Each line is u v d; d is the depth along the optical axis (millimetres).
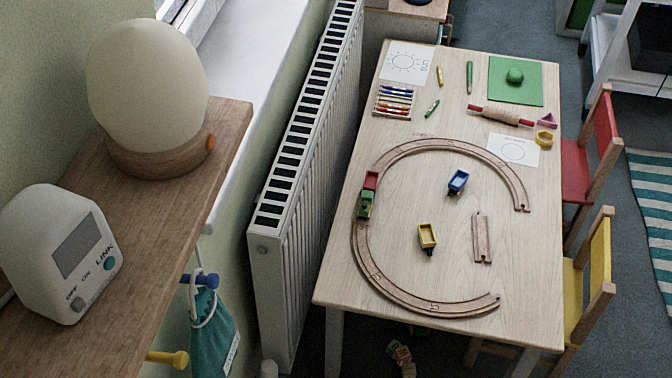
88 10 622
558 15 2997
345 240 1608
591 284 1607
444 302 1484
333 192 1915
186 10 1242
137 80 539
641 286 2097
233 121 680
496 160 1785
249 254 1296
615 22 2690
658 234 2224
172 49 554
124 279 549
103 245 513
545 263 1577
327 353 1741
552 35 2992
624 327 1996
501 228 1645
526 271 1560
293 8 1429
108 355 503
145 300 536
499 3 3156
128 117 557
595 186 1922
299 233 1432
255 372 1754
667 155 2478
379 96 1960
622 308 2041
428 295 1509
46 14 558
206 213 610
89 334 514
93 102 567
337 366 1788
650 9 2580
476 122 1903
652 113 2652
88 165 634
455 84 2015
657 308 2044
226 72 1278
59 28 581
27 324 519
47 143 594
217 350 1037
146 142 582
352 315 2001
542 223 1659
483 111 1897
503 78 2031
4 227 457
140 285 545
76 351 504
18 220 457
